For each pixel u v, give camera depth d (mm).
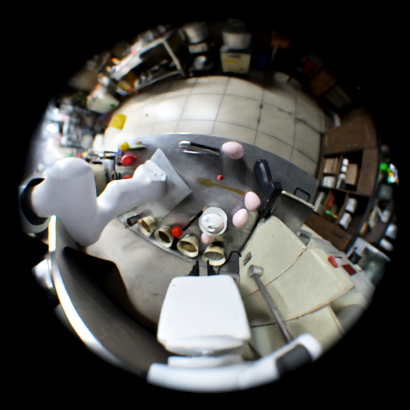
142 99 829
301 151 737
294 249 118
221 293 77
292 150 782
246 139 909
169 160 349
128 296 143
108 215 151
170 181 363
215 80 586
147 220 429
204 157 318
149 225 420
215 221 308
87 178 71
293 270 96
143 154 364
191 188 368
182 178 363
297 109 486
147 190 281
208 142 296
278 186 186
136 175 274
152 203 425
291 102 467
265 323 61
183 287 87
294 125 628
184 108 878
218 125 914
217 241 425
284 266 123
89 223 93
